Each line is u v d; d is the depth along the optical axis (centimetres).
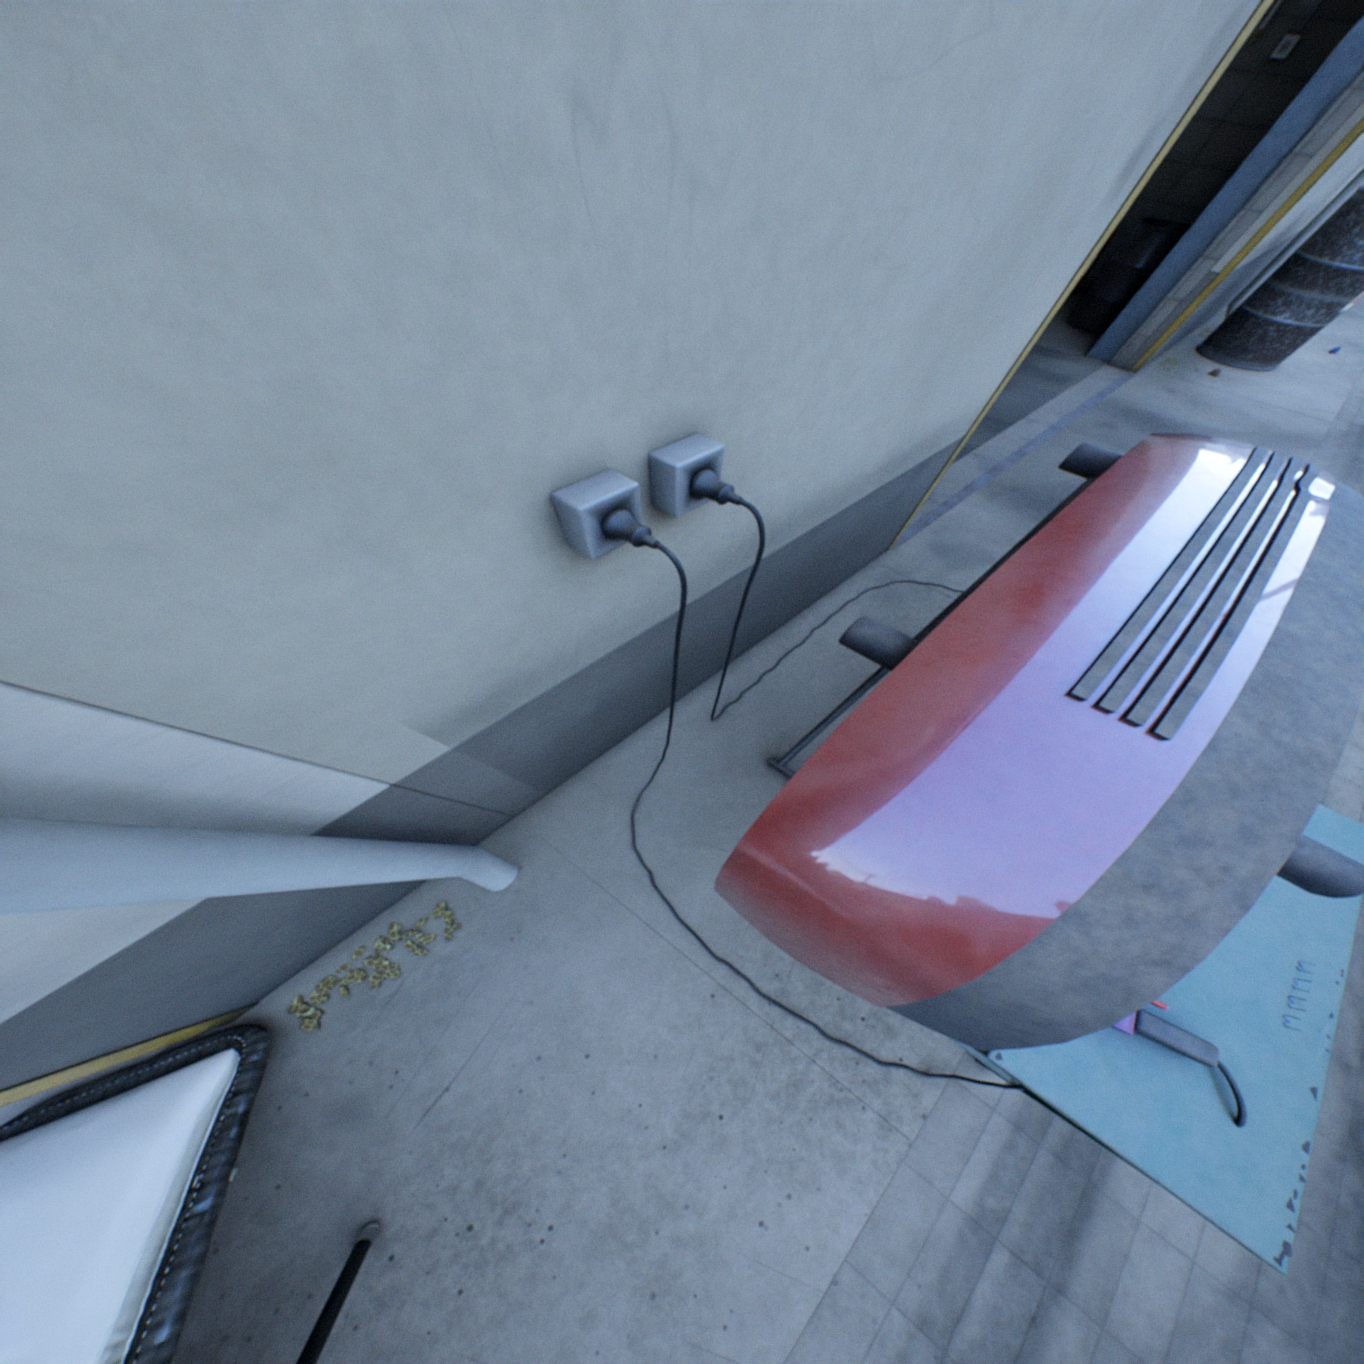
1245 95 282.4
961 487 209.2
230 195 20.0
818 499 92.1
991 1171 84.1
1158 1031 55.3
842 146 37.8
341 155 21.2
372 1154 80.2
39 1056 56.4
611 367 38.7
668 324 39.3
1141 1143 52.0
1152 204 332.4
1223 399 281.8
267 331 23.7
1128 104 61.5
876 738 45.7
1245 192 229.1
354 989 92.9
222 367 23.6
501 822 109.6
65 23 15.3
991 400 121.2
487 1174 79.8
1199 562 52.6
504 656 59.5
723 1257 76.2
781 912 53.4
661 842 112.9
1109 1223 81.4
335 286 24.2
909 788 43.3
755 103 31.1
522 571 49.9
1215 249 242.7
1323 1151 88.7
